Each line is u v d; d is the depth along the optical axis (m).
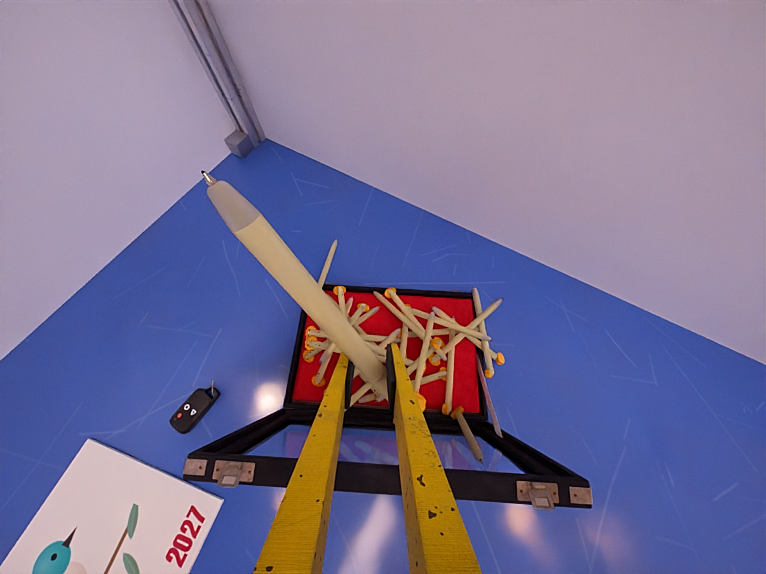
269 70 0.481
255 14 0.408
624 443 0.407
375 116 0.447
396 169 0.520
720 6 0.208
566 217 0.420
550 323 0.479
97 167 0.439
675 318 0.471
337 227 0.555
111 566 0.341
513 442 0.308
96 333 0.464
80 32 0.361
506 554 0.355
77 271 0.480
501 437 0.339
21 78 0.337
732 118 0.251
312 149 0.600
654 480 0.389
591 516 0.371
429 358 0.429
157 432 0.406
